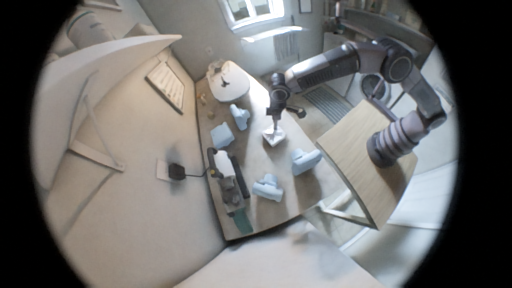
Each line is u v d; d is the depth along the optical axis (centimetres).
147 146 27.8
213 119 73.9
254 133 58.1
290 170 43.7
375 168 30.9
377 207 23.0
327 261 8.1
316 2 63.4
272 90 23.4
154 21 49.3
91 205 6.5
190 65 104.2
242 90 61.8
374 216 22.0
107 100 15.9
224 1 62.5
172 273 11.8
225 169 42.7
